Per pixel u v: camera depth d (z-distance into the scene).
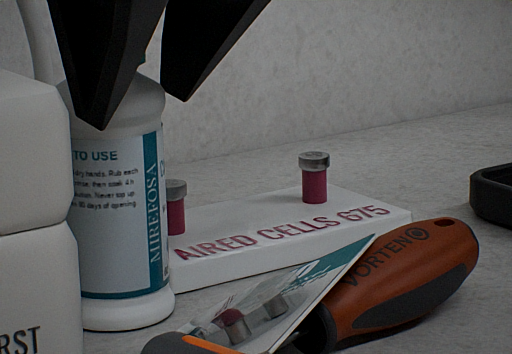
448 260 0.408
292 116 0.635
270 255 0.458
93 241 0.404
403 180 0.566
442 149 0.614
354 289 0.389
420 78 0.672
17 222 0.319
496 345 0.393
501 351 0.389
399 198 0.540
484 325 0.408
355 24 0.644
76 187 0.402
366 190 0.553
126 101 0.394
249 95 0.619
